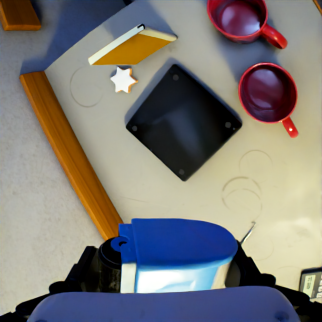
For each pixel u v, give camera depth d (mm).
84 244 503
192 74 425
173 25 404
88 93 517
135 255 128
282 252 470
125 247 134
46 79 539
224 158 456
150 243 137
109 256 135
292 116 381
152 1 399
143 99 477
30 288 368
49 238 440
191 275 130
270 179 434
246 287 89
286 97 371
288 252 464
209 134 431
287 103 344
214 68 407
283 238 460
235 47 379
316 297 456
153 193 540
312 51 326
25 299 351
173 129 454
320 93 346
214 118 418
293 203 429
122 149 532
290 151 402
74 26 725
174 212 537
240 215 481
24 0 528
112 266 131
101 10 919
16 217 399
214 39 388
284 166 416
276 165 421
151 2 400
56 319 77
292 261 467
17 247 380
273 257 482
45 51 583
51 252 432
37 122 504
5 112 442
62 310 82
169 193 526
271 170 428
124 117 505
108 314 81
